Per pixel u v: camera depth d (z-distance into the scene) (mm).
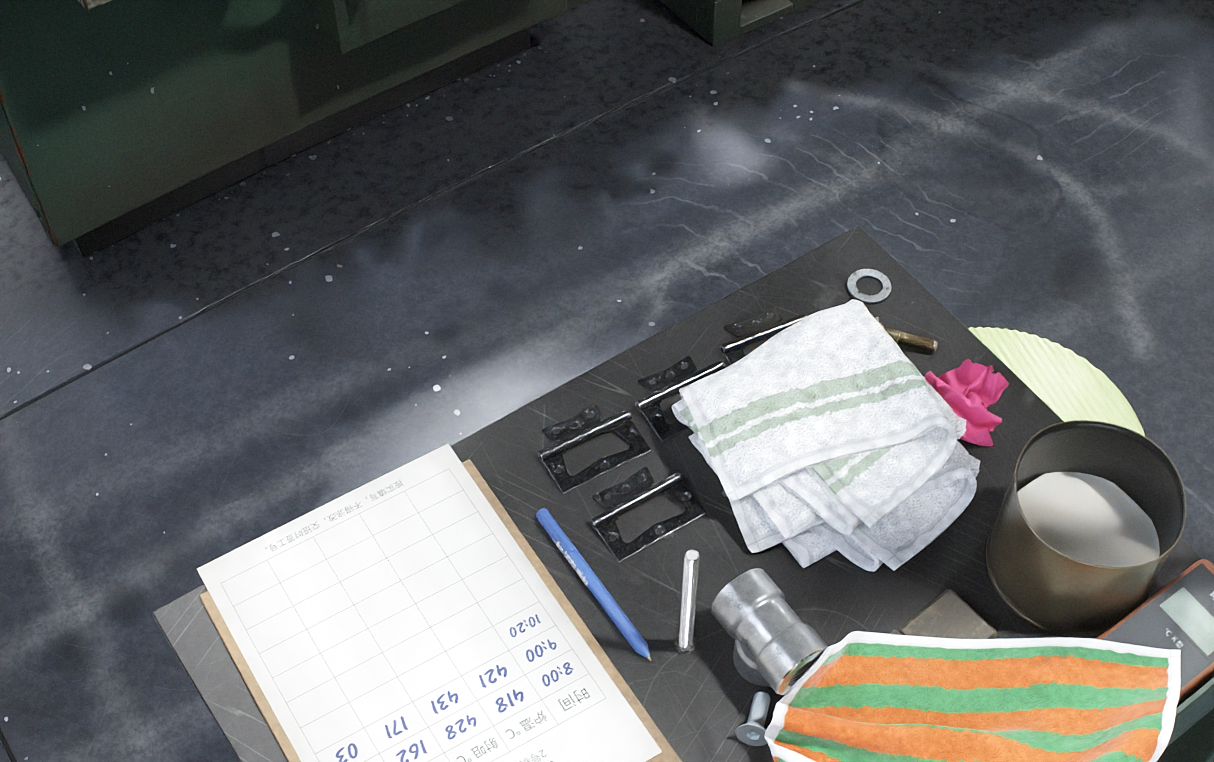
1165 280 2357
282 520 2069
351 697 1039
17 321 2260
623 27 2662
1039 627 1082
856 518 1091
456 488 1138
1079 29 2704
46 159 2081
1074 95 2598
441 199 2413
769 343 1159
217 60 2153
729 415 1115
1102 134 2543
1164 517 1077
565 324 2272
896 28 2682
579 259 2346
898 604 1095
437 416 2173
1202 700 991
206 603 1078
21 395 2180
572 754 1021
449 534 1115
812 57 2629
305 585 1088
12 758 1860
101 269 2321
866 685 1040
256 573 1092
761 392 1119
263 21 2155
